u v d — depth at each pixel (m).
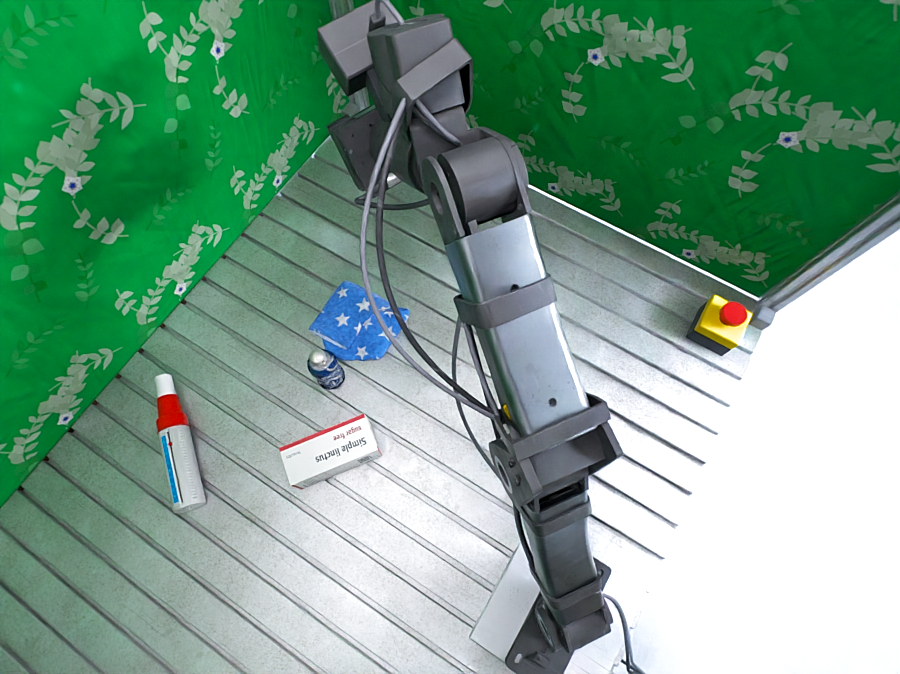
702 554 1.481
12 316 0.621
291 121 0.891
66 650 0.688
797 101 0.582
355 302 0.859
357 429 0.737
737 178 0.709
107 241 0.688
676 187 0.780
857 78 0.530
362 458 0.739
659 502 0.756
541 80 0.755
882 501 1.530
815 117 0.585
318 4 0.802
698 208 0.790
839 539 1.492
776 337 1.727
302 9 0.778
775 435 1.606
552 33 0.682
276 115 0.850
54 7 0.493
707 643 1.397
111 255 0.705
